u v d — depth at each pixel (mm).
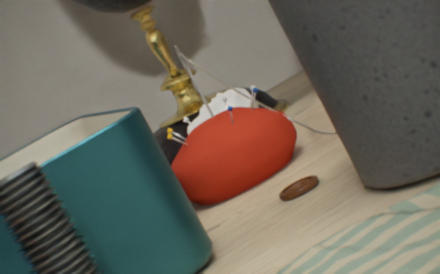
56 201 338
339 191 398
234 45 774
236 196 482
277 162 484
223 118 491
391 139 349
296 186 431
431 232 290
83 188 369
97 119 460
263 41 781
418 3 334
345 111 357
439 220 296
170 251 378
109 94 748
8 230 361
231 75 773
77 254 333
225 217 453
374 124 350
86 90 743
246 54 777
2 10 726
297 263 326
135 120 380
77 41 741
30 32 732
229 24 773
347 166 429
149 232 376
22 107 730
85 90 743
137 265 374
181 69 654
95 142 370
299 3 349
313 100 628
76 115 741
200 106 643
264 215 422
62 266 331
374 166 360
